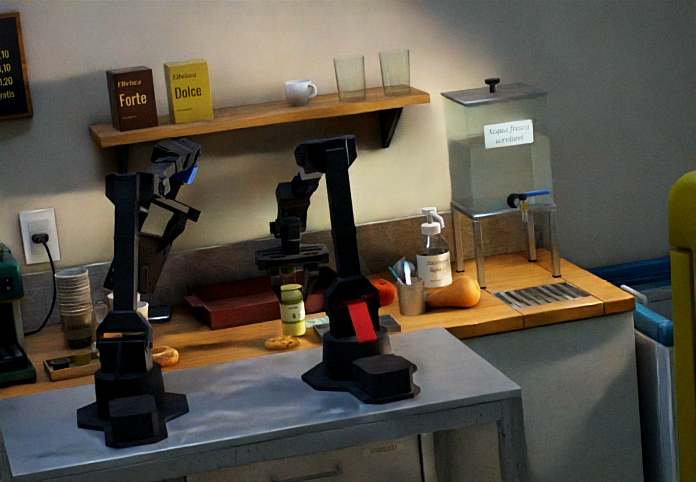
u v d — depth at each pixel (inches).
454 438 149.33
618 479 157.73
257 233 168.64
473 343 152.19
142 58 163.18
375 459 151.89
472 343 152.16
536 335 153.45
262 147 167.31
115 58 162.59
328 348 136.08
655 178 177.42
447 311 155.71
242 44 165.16
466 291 154.99
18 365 146.64
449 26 169.61
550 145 174.15
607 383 155.85
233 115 160.26
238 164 167.05
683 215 125.65
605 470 157.27
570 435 155.87
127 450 125.93
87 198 164.21
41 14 160.33
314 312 159.40
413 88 165.64
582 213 176.20
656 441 158.49
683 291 127.05
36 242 162.07
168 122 160.01
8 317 150.26
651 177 177.29
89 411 134.46
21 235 163.35
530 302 156.06
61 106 162.18
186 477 148.19
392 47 168.63
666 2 174.45
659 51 175.16
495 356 152.88
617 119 175.35
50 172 162.98
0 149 161.54
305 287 151.25
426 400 130.25
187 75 157.97
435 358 140.27
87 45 161.78
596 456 156.82
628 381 156.30
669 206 126.51
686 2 174.95
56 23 160.78
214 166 166.53
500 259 172.15
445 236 172.61
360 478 151.86
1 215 162.60
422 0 168.54
